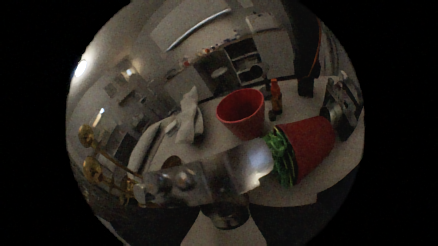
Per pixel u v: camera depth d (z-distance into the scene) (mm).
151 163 406
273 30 578
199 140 316
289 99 221
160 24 730
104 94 1067
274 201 103
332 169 55
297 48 94
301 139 73
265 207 53
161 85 2365
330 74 241
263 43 807
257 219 51
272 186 125
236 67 1461
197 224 125
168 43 1106
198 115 351
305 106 174
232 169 53
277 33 593
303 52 81
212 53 1157
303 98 190
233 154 57
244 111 246
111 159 142
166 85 1795
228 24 918
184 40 1276
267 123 220
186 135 251
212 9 561
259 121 160
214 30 1062
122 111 1626
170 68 1874
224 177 51
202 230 110
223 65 1627
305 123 84
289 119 188
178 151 337
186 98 392
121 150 1258
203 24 939
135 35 871
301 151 67
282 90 260
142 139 497
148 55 1544
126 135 1433
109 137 1225
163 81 2234
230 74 1757
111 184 80
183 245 76
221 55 1459
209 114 391
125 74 1588
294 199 82
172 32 920
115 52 752
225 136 268
